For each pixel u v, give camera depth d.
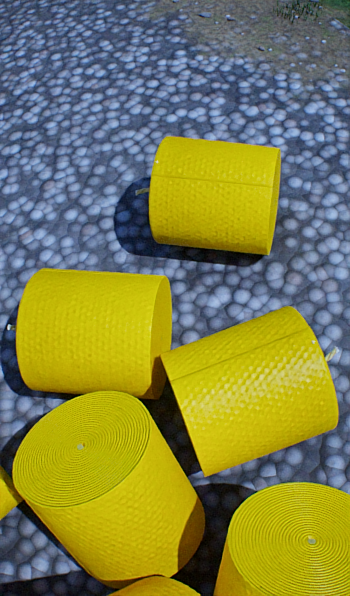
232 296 0.539
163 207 0.503
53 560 0.436
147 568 0.370
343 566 0.306
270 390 0.393
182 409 0.392
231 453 0.402
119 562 0.362
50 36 0.785
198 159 0.496
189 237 0.520
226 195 0.490
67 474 0.351
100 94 0.701
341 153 0.613
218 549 0.430
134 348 0.427
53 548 0.441
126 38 0.759
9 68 0.756
